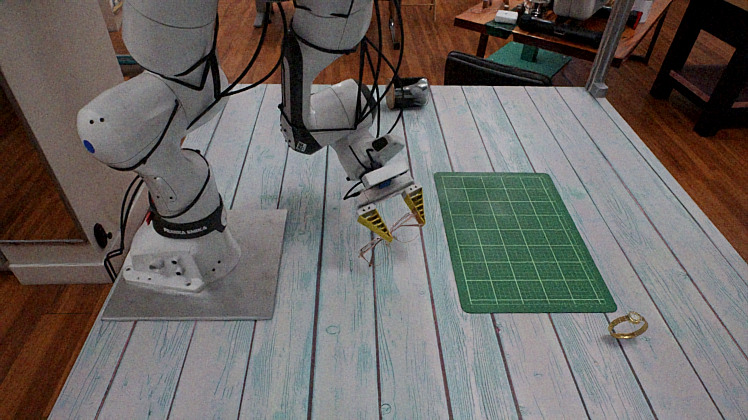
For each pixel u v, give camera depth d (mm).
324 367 788
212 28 615
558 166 1248
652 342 840
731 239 2255
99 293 1921
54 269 1890
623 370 797
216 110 778
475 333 846
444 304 894
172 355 798
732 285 946
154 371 775
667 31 4399
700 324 872
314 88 1553
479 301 898
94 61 1858
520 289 923
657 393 766
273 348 813
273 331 839
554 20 2261
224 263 915
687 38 3063
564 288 928
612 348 829
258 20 4235
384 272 951
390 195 941
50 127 1577
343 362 796
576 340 840
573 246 1017
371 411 733
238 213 1061
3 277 1971
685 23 3035
